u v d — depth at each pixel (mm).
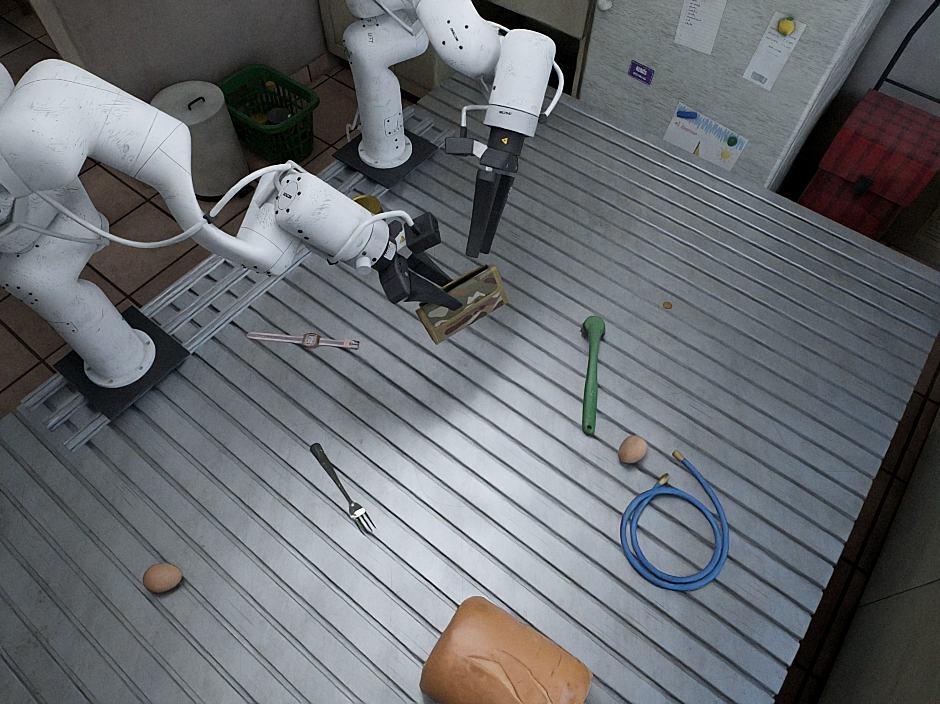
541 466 1086
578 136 1549
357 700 902
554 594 973
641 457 1069
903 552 1500
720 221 1403
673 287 1300
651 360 1204
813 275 1330
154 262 2255
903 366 1205
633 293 1301
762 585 984
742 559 1006
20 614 955
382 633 951
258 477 1080
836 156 1800
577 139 1548
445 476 1074
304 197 723
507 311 1261
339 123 2678
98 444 1095
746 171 1679
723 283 1317
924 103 1876
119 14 2009
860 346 1229
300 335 1223
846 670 1403
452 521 1032
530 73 848
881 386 1181
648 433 1122
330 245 772
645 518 1039
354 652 936
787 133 1538
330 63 2869
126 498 1044
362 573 987
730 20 1440
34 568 981
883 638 1340
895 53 1754
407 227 834
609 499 1056
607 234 1376
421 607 960
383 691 898
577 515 1046
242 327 1231
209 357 1193
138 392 1121
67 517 1025
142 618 945
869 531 1771
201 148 2210
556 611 971
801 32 1362
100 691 891
